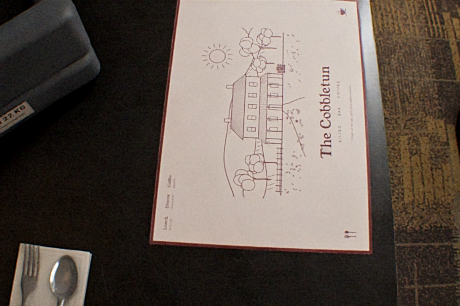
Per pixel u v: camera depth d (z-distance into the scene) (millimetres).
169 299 627
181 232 656
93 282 634
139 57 752
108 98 728
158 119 715
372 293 627
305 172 684
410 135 1504
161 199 672
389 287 629
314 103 721
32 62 598
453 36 1634
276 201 670
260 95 726
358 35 762
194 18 774
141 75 740
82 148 700
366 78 737
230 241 652
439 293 1334
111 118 716
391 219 661
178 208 668
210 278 636
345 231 655
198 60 747
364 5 785
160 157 693
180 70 741
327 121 711
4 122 659
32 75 619
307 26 768
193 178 682
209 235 655
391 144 1494
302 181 680
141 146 701
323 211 665
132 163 692
